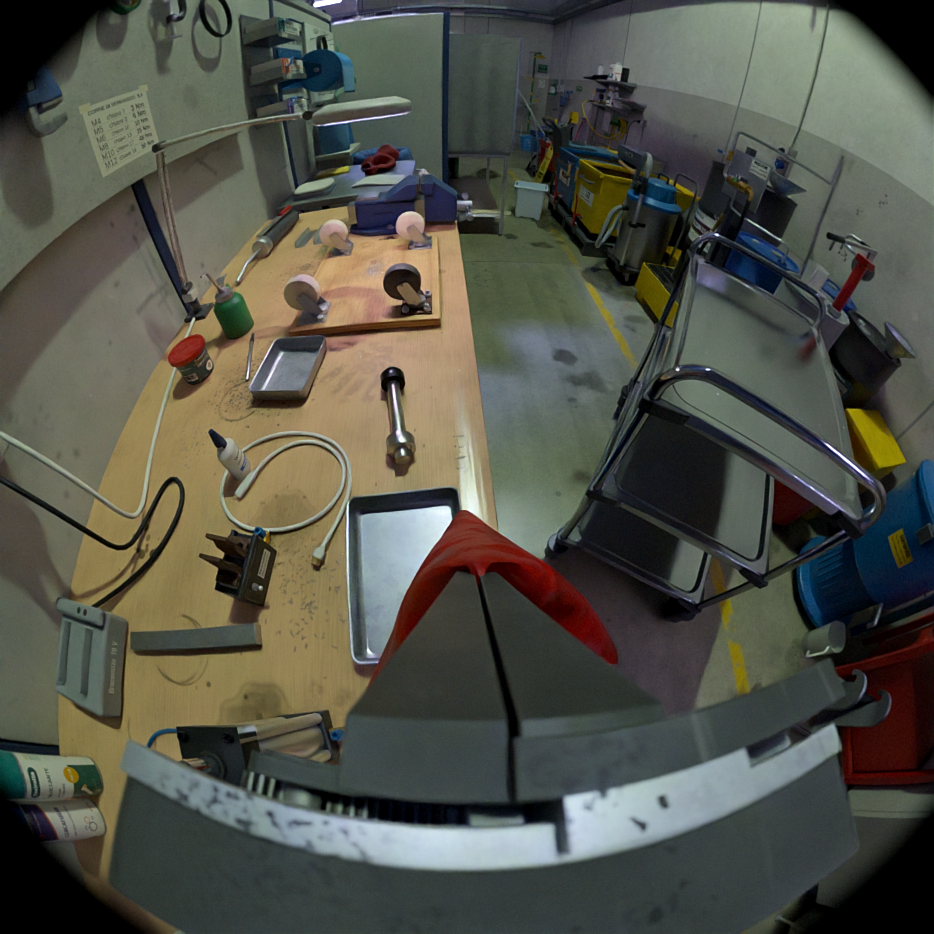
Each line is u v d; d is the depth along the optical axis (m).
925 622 0.633
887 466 0.918
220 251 0.817
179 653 0.323
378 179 1.216
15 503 0.241
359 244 0.838
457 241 0.891
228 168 0.741
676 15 1.309
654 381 0.544
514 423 1.664
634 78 2.419
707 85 1.565
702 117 1.822
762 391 0.610
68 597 0.323
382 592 0.394
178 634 0.323
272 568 0.400
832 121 0.763
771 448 0.527
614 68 2.436
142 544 0.396
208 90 0.457
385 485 0.475
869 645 0.975
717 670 1.048
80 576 0.346
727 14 0.859
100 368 0.440
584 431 1.654
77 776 0.142
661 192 1.852
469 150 2.152
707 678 1.035
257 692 0.316
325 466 0.488
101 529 0.397
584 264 2.617
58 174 0.186
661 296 2.033
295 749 0.218
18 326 0.228
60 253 0.279
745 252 0.845
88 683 0.229
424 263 0.769
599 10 2.251
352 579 0.384
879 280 0.954
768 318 0.797
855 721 0.614
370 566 0.411
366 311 0.656
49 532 0.308
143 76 0.238
